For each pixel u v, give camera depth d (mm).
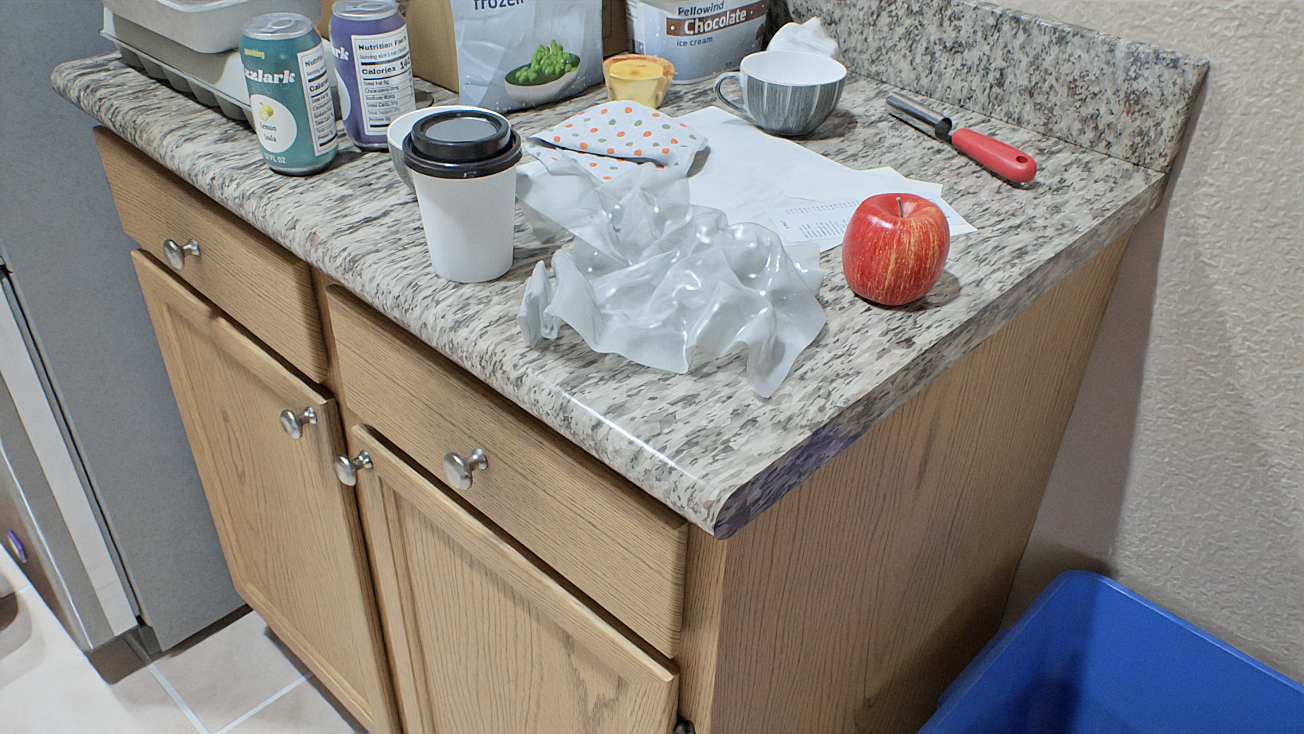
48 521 1352
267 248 920
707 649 729
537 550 799
